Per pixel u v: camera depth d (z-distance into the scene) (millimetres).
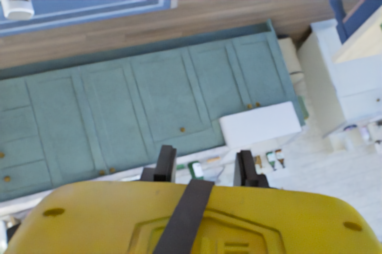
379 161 4199
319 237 126
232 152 3680
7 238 150
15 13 598
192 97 3237
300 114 3408
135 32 3085
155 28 3116
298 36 4061
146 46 3285
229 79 3334
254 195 146
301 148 4035
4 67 3006
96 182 144
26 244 112
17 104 2932
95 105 3051
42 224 120
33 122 2933
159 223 123
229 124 3216
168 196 139
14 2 592
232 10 3203
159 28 3134
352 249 123
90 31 2895
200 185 146
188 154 3139
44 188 2870
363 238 130
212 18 3228
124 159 3034
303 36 4098
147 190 142
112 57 3207
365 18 2110
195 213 123
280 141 3727
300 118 3401
